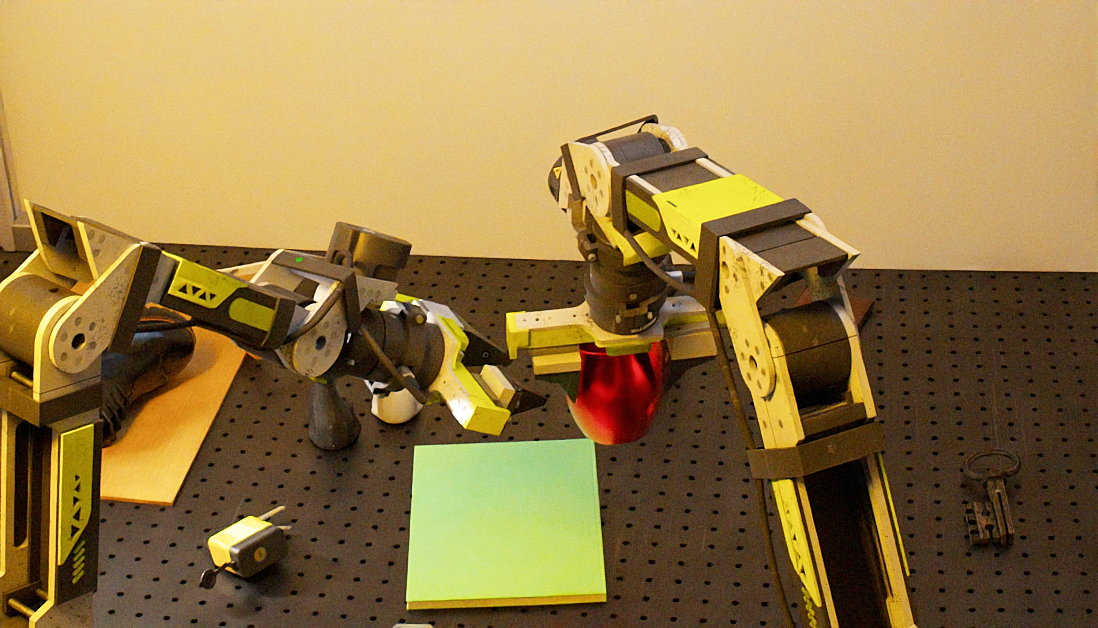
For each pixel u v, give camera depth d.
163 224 2.202
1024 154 1.935
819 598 1.158
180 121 2.142
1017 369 1.821
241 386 1.925
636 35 1.980
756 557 1.604
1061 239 1.964
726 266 1.219
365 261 1.460
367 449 1.807
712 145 2.011
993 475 1.637
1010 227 1.971
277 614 1.590
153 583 1.640
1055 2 1.863
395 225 2.134
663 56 1.983
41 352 1.203
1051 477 1.655
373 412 1.857
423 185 2.106
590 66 2.005
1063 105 1.904
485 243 2.118
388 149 2.098
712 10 1.950
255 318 1.349
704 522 1.657
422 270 2.112
